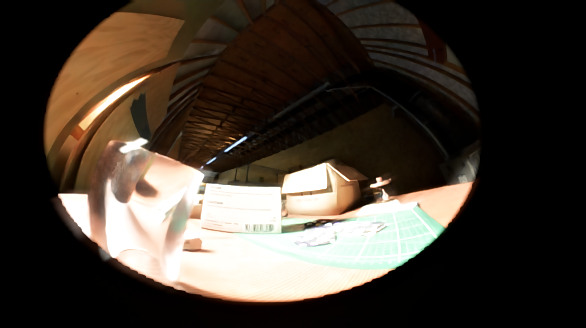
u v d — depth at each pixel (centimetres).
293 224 24.9
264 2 55.9
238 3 42.8
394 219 8.3
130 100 44.4
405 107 143.5
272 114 557.9
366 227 10.2
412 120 186.6
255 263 5.3
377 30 58.3
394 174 198.5
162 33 25.2
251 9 73.1
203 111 398.2
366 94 294.4
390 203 19.9
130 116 52.3
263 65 280.7
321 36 172.6
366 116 365.9
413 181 135.9
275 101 467.8
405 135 212.6
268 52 236.1
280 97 447.1
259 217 21.0
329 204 34.2
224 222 19.2
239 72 291.2
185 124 449.0
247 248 9.8
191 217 23.9
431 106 63.5
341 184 42.2
